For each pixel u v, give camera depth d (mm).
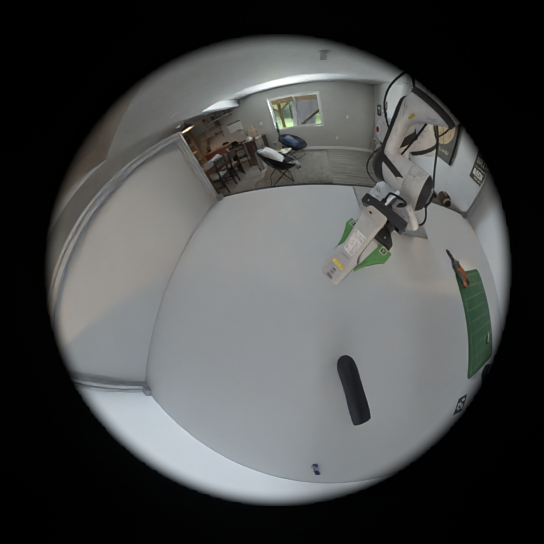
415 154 193
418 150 171
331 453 132
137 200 346
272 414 244
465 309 170
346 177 2105
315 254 448
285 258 469
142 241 417
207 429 223
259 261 489
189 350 386
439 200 717
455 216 324
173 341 416
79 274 130
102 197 169
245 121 2659
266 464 135
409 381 182
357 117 1860
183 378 334
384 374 225
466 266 220
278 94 1760
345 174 2167
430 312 245
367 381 233
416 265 326
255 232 566
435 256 308
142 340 394
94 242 190
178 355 383
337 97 1502
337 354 294
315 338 330
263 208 638
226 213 708
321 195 591
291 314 377
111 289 276
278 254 484
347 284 375
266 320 385
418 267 321
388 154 183
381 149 187
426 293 276
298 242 487
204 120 2430
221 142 3379
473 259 203
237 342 371
